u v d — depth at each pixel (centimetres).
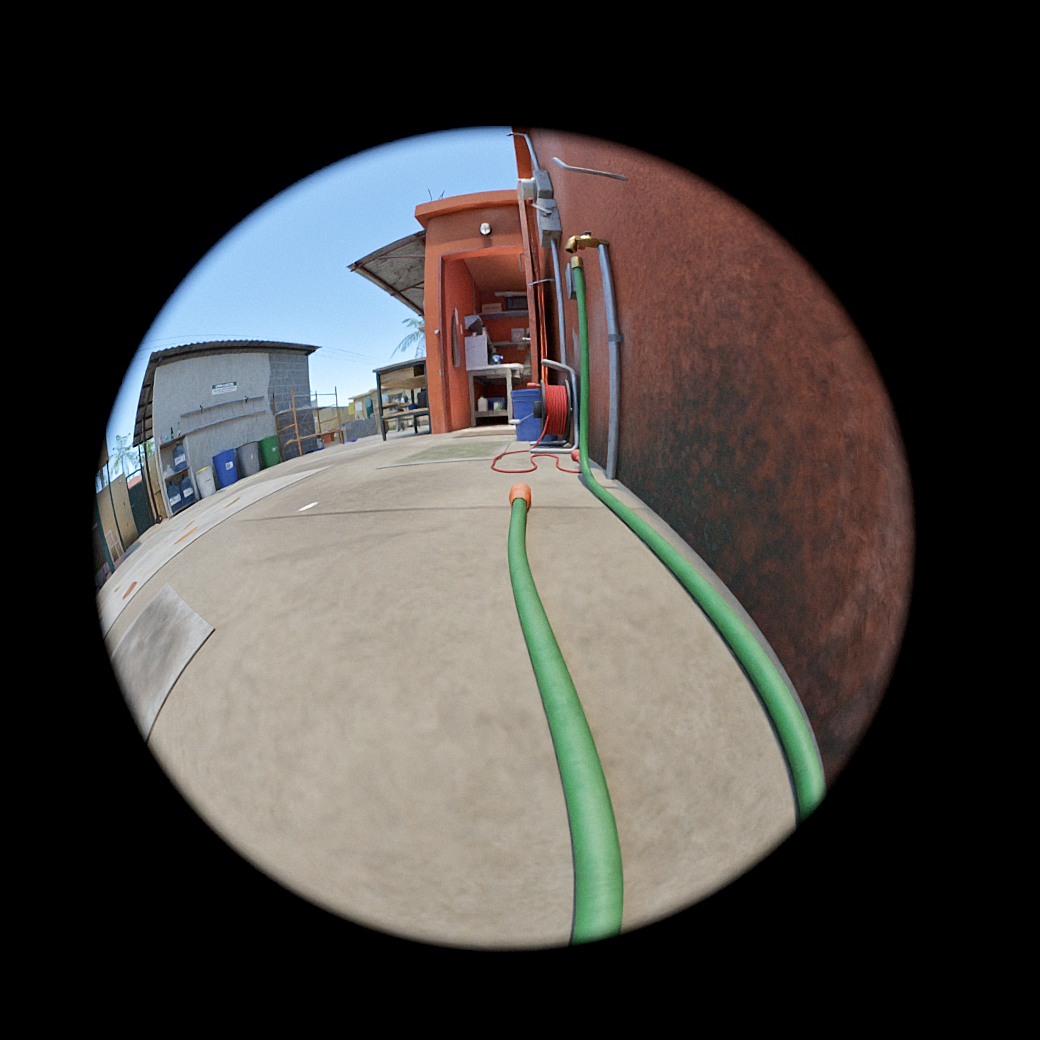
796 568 8.9
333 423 1156.9
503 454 78.0
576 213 26.8
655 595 17.7
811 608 7.0
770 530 11.8
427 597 19.2
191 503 178.5
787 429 8.5
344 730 9.0
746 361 10.3
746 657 9.6
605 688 11.5
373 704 10.8
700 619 14.6
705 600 14.8
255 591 18.8
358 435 690.0
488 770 8.0
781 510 10.5
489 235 121.5
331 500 47.6
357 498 46.5
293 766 5.9
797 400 6.6
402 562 24.0
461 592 19.7
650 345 25.8
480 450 89.7
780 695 5.9
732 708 7.9
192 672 7.2
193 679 6.7
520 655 14.1
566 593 19.0
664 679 11.2
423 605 18.4
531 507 35.8
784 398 7.8
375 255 133.7
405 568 23.0
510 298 314.0
